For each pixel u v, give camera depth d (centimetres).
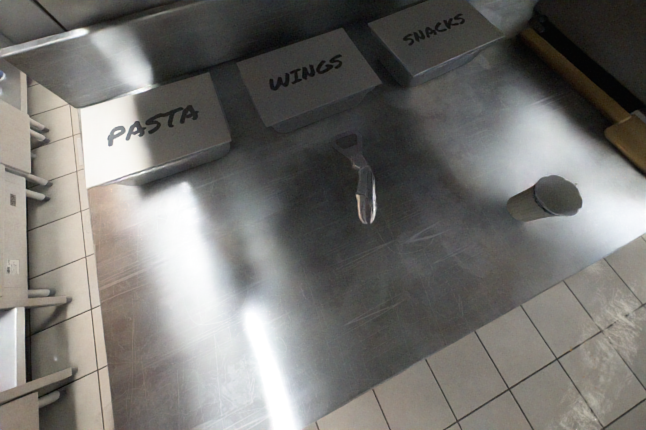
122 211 33.9
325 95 34.4
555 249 32.1
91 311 111.6
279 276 30.9
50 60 33.1
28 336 108.1
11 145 114.8
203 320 29.1
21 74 138.9
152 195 34.7
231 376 27.1
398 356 27.8
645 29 35.6
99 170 30.2
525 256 31.8
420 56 37.0
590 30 40.9
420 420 97.5
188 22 35.9
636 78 38.3
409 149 37.4
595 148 37.5
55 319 110.3
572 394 100.6
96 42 33.4
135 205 34.2
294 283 30.6
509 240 32.5
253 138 38.1
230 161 36.7
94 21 33.2
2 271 91.8
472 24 39.5
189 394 26.5
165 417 25.8
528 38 44.4
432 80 42.3
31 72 33.3
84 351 105.9
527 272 31.0
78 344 106.8
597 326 109.6
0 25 29.9
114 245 32.2
